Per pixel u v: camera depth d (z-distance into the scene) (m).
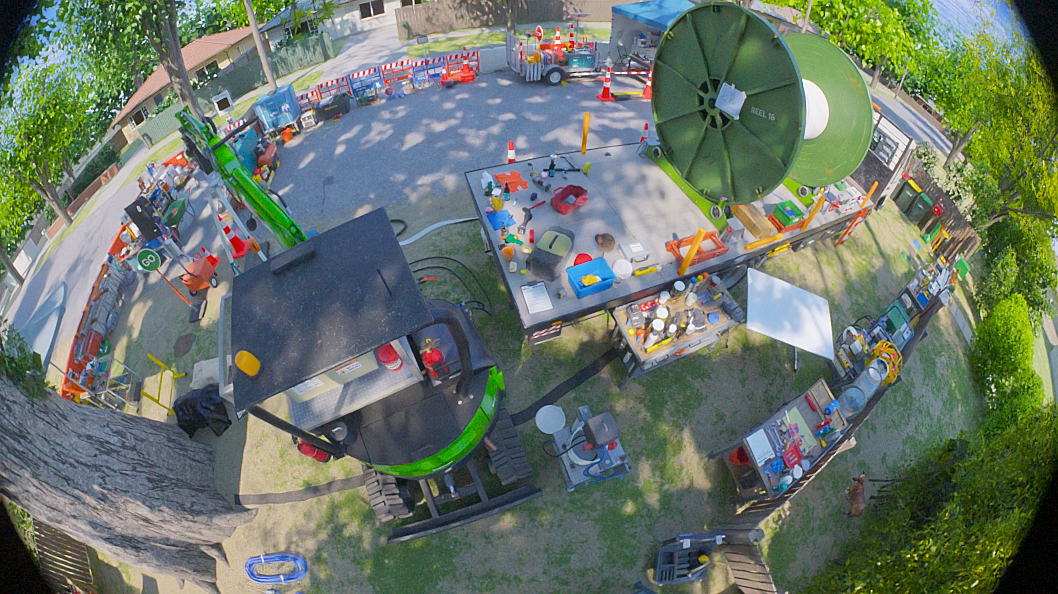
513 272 3.261
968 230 3.712
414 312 1.424
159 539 1.350
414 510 2.673
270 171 6.322
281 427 1.409
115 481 1.120
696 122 3.510
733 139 3.064
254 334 1.338
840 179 3.281
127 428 1.662
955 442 1.285
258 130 7.398
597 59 8.410
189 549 1.674
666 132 4.110
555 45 8.605
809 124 3.110
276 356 1.275
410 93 8.557
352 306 1.442
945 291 3.072
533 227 3.651
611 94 8.114
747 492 2.539
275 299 1.465
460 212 5.272
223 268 4.696
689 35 2.993
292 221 2.045
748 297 3.366
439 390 2.292
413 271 4.542
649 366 3.337
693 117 3.525
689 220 3.736
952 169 4.109
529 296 3.103
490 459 2.819
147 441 1.853
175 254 3.634
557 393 3.530
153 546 1.229
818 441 2.280
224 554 2.040
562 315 2.969
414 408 2.211
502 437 2.836
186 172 6.982
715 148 3.373
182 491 1.926
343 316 1.410
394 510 2.454
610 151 4.615
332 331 1.362
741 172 3.119
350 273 1.560
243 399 1.135
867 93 2.361
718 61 2.798
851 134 2.861
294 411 1.953
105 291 3.592
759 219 3.570
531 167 4.346
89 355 3.023
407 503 2.733
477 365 2.348
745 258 3.464
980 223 3.515
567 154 4.545
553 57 8.109
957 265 3.301
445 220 5.176
